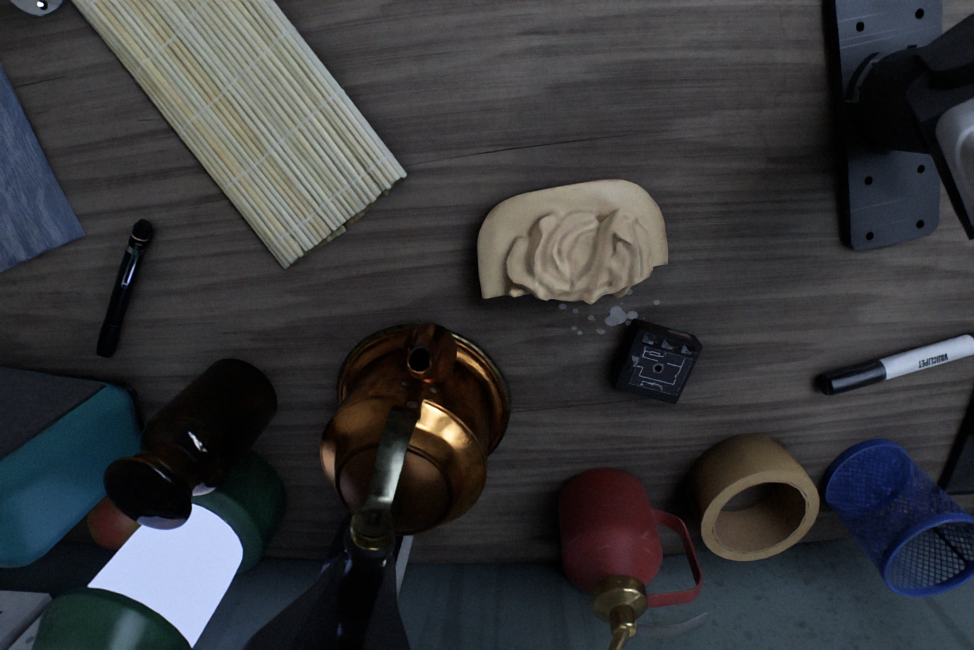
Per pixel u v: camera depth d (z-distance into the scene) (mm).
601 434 409
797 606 389
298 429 424
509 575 459
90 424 354
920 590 340
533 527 449
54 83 330
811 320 366
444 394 329
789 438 403
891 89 261
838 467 401
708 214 343
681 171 334
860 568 413
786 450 389
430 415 311
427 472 298
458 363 373
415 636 402
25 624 373
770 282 357
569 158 335
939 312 358
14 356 418
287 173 340
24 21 315
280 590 451
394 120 332
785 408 393
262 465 425
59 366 419
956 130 177
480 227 354
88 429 351
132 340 403
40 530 307
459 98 325
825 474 413
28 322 404
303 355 398
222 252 370
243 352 400
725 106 317
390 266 368
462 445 316
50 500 315
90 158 349
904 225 326
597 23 304
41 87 331
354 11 308
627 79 315
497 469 427
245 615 424
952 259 342
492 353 388
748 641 367
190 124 327
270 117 327
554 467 423
